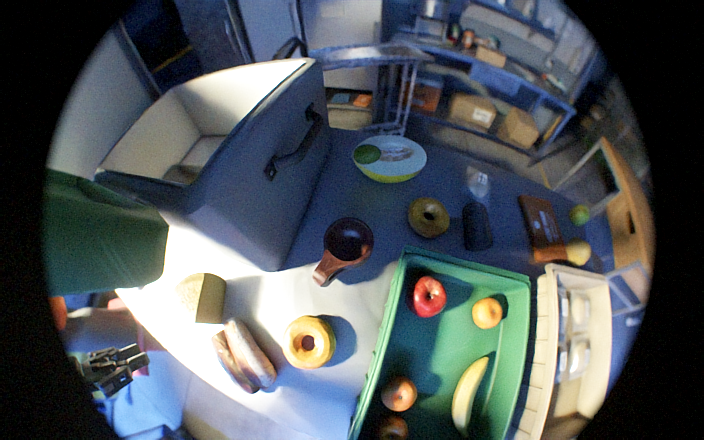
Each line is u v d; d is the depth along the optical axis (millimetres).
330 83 1598
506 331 287
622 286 885
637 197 326
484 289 346
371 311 356
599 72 1280
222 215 201
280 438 755
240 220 233
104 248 70
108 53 184
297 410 269
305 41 1294
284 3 934
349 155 541
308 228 441
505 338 281
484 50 965
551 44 807
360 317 352
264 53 1385
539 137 1760
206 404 814
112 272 76
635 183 376
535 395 190
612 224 444
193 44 1172
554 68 990
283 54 1386
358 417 204
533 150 1537
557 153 1852
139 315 333
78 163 241
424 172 507
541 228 390
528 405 192
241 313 355
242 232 245
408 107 1287
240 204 225
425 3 939
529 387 213
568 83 1003
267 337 335
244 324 345
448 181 492
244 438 728
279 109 249
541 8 569
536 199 433
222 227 211
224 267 402
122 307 429
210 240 244
